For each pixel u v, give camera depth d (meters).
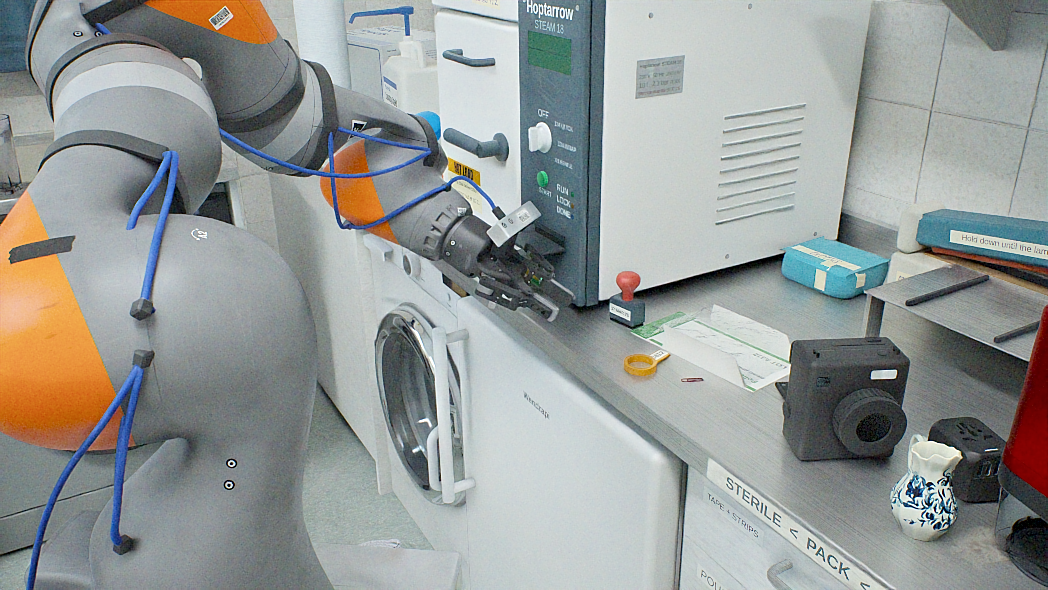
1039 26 1.153
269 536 0.695
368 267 2.075
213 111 0.799
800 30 1.261
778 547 0.905
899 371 0.876
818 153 1.370
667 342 1.150
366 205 1.144
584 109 1.123
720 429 0.977
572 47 1.108
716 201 1.297
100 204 0.650
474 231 1.136
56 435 0.600
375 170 1.134
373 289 2.103
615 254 1.235
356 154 1.150
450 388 1.706
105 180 0.670
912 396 1.037
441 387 1.450
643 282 1.281
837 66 1.324
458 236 1.134
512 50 1.245
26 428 0.594
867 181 1.442
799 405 0.903
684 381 1.074
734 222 1.331
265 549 0.695
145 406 0.601
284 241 2.691
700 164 1.255
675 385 1.068
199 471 0.665
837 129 1.373
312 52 2.118
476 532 1.612
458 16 1.384
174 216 0.648
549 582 1.370
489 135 1.363
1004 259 1.142
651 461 1.037
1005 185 1.239
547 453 1.276
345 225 1.166
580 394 1.168
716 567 1.010
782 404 1.024
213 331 0.604
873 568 0.771
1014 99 1.202
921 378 1.076
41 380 0.573
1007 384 1.060
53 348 0.573
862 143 1.435
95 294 0.582
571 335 1.196
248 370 0.626
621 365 1.116
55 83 0.776
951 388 1.053
